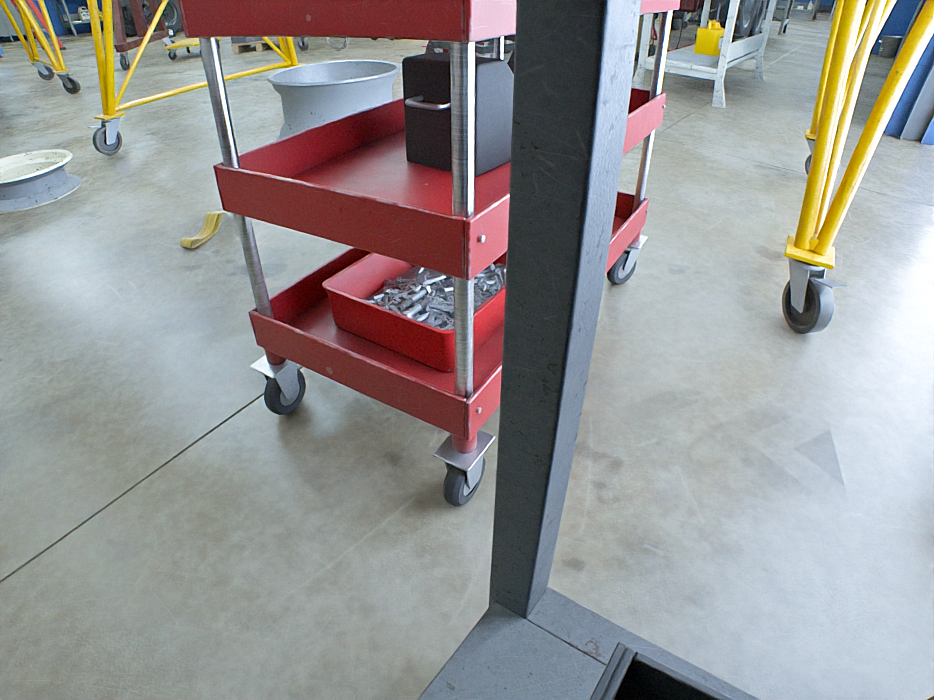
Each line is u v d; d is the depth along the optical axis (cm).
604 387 116.3
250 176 75.9
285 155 90.5
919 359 123.3
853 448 100.4
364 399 113.6
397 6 50.4
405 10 50.3
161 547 83.9
